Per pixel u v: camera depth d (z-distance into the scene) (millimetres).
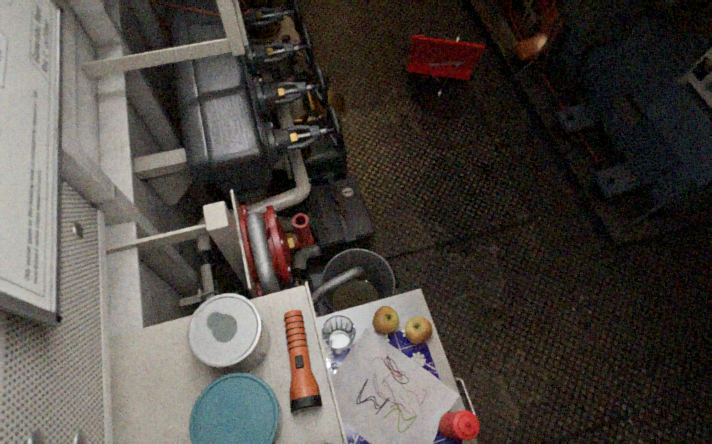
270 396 633
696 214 2167
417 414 1027
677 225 2136
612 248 2193
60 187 605
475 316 2032
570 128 2220
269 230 988
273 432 611
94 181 768
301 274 1840
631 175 2079
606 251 2190
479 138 2498
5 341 501
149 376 740
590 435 1821
